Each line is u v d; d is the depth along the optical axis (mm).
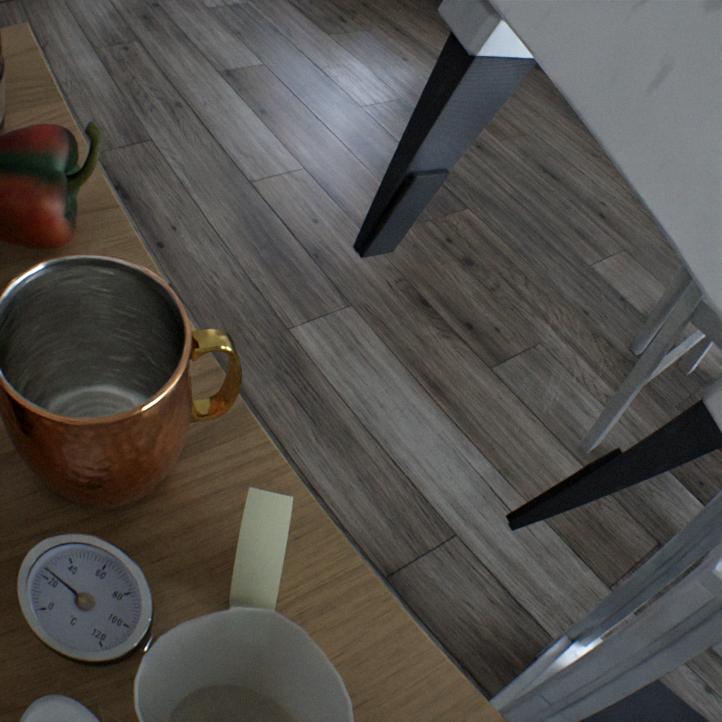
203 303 1467
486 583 1182
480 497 1317
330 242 1716
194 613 288
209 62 2155
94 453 264
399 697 286
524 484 1365
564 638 991
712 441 119
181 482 338
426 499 1283
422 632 316
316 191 1839
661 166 106
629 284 1922
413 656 304
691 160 102
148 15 2284
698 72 99
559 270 1881
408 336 1569
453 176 2055
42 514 295
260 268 1589
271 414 1322
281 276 1590
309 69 2278
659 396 1642
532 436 1459
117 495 290
